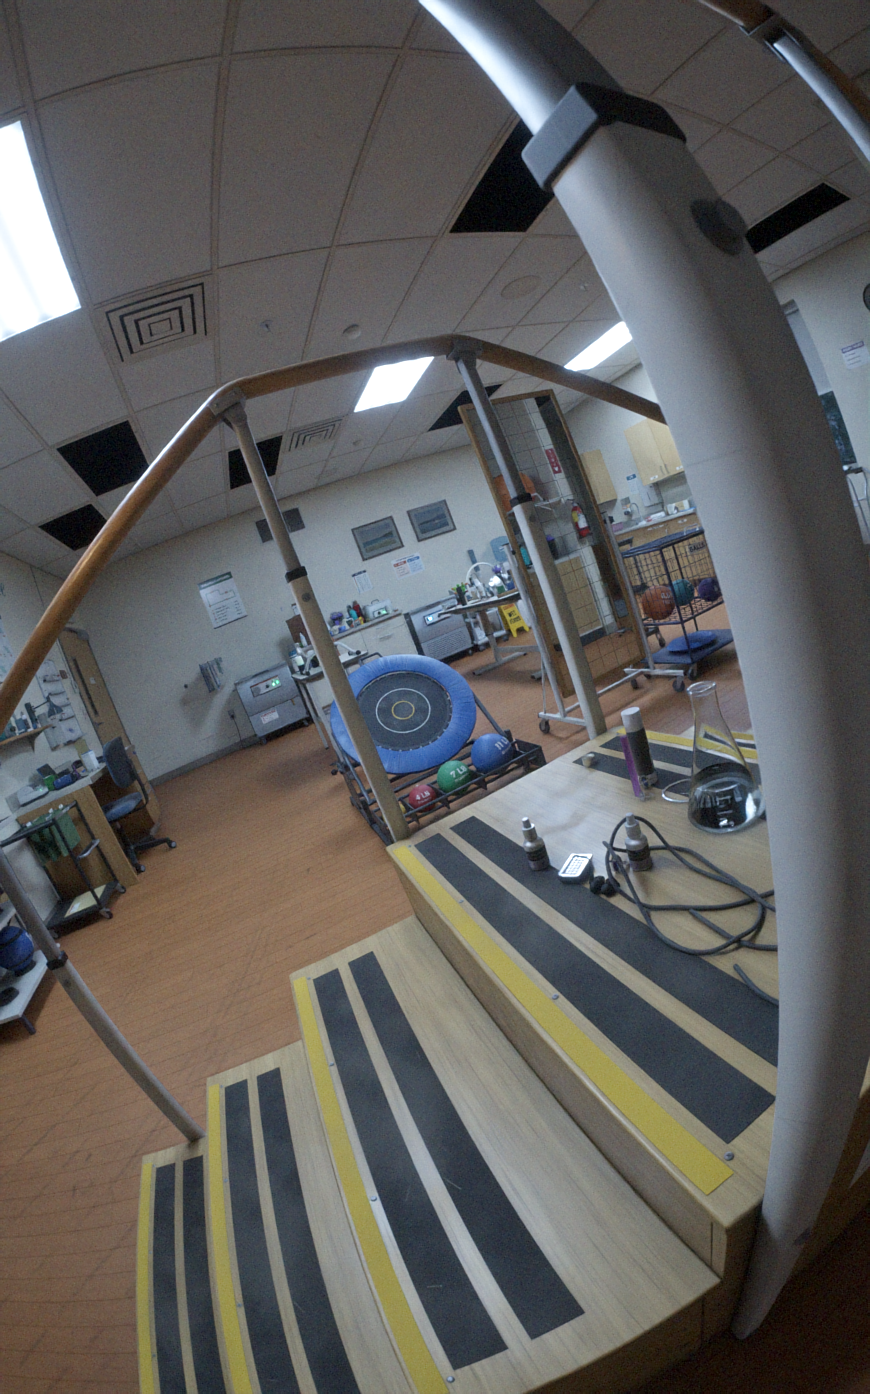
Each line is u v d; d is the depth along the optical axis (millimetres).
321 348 3184
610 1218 320
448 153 1625
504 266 2772
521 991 485
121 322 2181
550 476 2714
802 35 147
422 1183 422
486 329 3688
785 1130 160
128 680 6198
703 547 2859
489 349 950
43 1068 1365
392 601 7217
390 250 2307
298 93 1084
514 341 4090
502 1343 222
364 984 804
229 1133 700
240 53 816
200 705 6506
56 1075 1320
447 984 741
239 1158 642
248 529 6559
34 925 754
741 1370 217
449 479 7370
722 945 419
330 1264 434
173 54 721
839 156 1514
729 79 1080
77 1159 938
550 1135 437
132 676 6212
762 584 113
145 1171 762
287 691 6314
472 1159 437
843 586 102
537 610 2716
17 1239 626
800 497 96
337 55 942
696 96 1248
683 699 2708
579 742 2731
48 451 2842
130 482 4013
